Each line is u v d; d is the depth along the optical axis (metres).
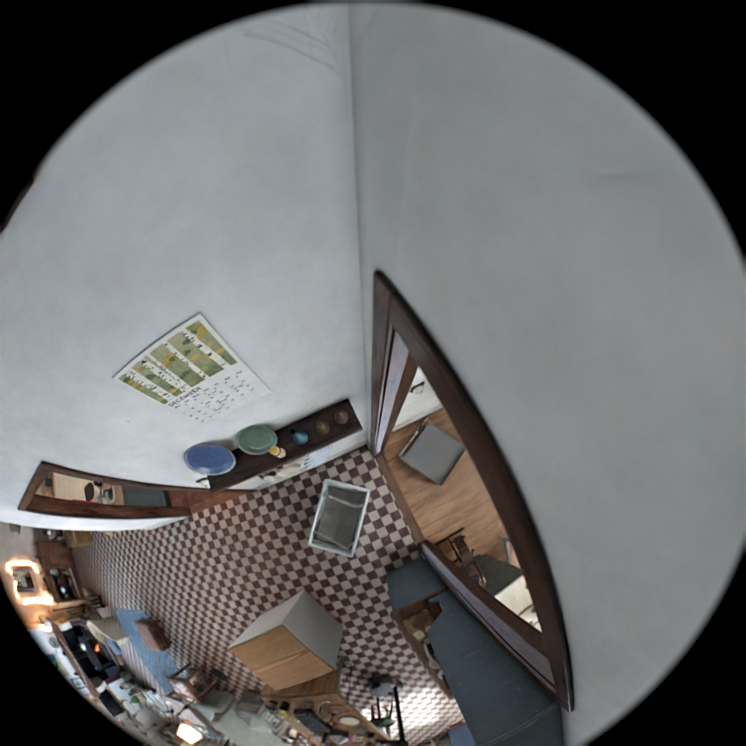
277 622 1.264
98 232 0.111
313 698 0.887
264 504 2.260
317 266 0.420
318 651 1.166
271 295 0.433
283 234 0.321
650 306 0.052
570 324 0.118
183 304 0.331
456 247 0.190
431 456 2.313
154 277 0.247
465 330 0.247
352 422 1.095
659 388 0.061
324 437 1.073
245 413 0.813
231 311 0.414
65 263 0.091
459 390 0.298
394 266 0.327
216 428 0.799
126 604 1.453
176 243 0.227
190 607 1.704
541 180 0.072
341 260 0.431
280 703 0.813
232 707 0.817
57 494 0.729
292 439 1.071
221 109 0.078
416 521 2.193
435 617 1.152
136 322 0.287
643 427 0.078
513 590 1.172
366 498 2.151
